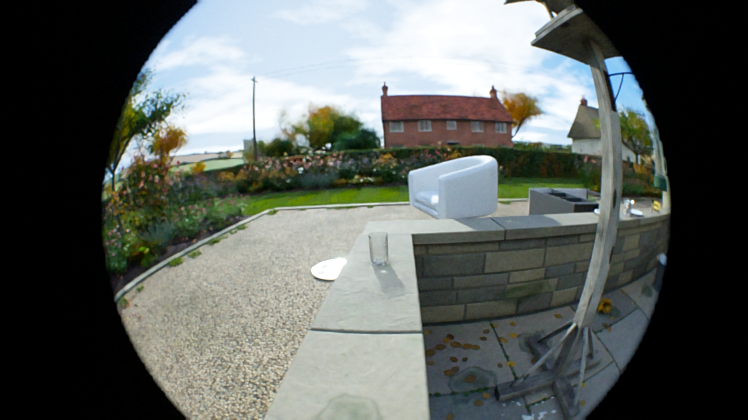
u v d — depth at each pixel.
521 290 1.211
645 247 1.084
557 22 0.404
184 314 1.096
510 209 3.459
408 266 0.799
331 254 2.146
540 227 1.093
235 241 2.586
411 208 3.878
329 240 2.531
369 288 0.671
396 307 0.573
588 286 0.603
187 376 0.625
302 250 2.264
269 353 0.926
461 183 1.448
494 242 1.155
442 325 1.263
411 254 0.897
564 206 2.015
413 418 0.267
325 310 0.567
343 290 0.664
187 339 0.882
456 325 1.245
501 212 3.308
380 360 0.398
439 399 0.774
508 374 0.831
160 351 0.685
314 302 1.384
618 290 1.139
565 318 1.093
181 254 2.046
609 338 0.768
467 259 1.183
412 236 1.142
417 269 1.207
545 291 1.206
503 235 1.114
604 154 0.511
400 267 0.795
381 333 0.486
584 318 0.595
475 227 1.169
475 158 1.847
